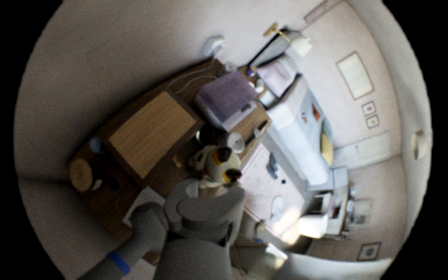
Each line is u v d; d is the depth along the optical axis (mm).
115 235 237
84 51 104
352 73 1326
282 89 1379
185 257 64
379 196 1090
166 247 77
